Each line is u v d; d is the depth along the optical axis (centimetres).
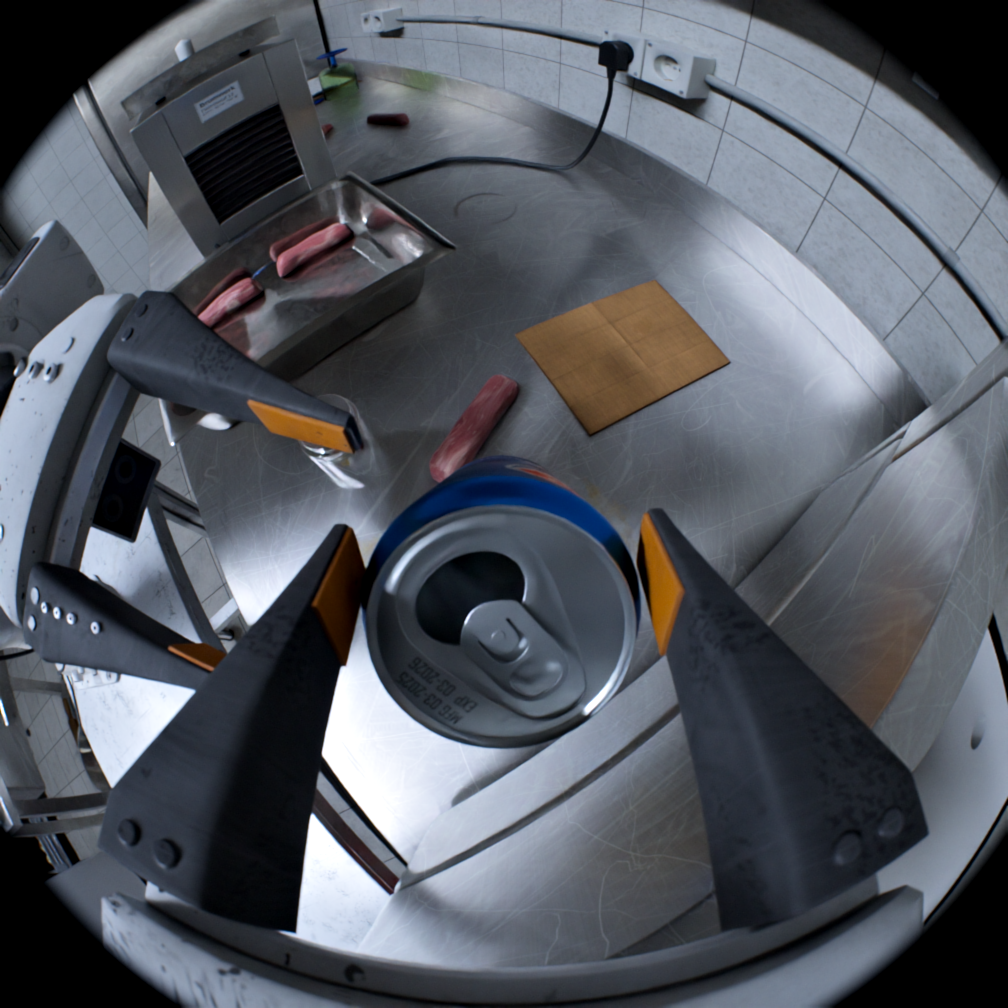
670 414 39.1
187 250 52.0
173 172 31.8
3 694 41.3
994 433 9.1
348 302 36.2
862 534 17.2
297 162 44.1
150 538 52.8
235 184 41.3
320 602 7.8
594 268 45.0
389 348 42.1
